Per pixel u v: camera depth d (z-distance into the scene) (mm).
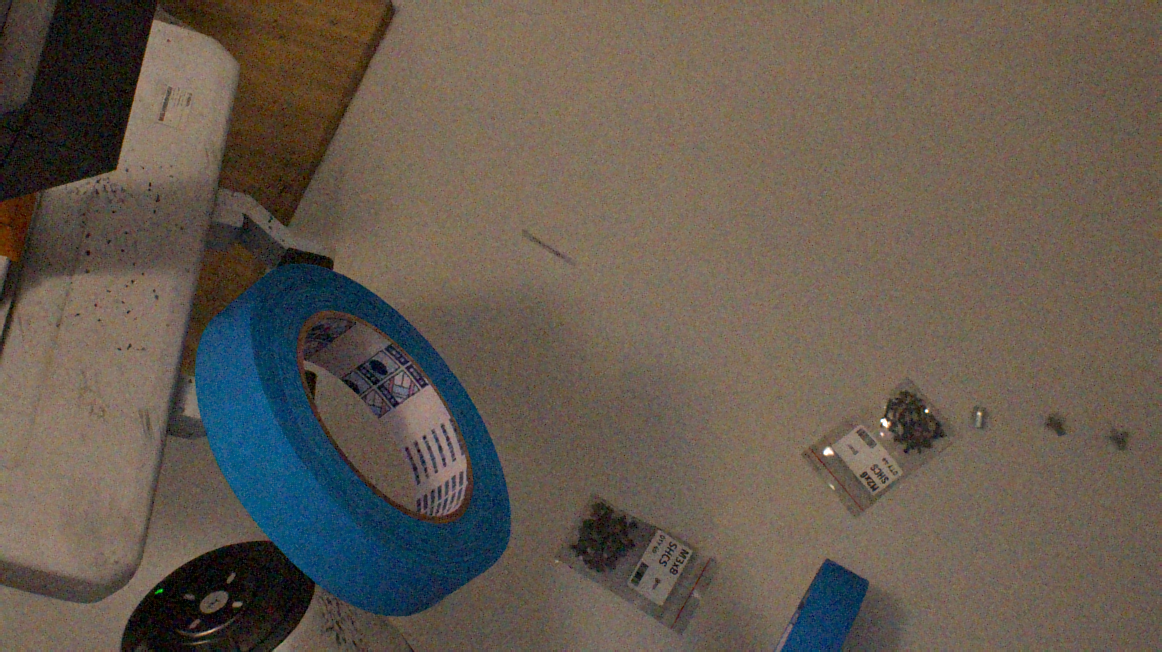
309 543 395
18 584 409
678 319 891
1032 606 798
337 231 933
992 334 876
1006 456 839
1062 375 861
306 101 961
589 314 896
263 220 477
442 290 909
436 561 412
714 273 905
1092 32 977
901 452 843
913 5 995
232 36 989
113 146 325
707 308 894
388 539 399
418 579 406
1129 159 929
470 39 1000
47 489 400
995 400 856
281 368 410
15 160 323
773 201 927
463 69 989
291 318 433
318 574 399
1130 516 819
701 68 979
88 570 395
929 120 951
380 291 911
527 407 868
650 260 912
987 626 794
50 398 412
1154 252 897
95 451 410
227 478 397
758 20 996
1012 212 915
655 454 850
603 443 855
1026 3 991
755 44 986
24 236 419
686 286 902
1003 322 879
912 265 901
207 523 844
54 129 311
